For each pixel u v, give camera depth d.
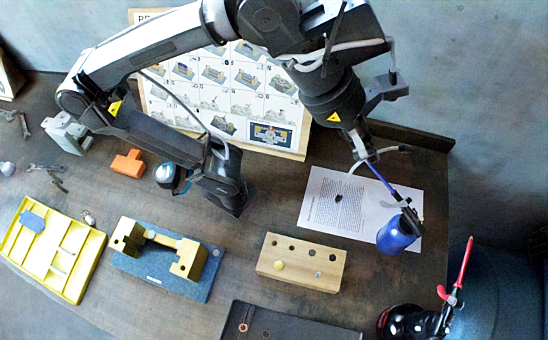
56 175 0.697
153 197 0.651
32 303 1.312
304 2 0.473
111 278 0.553
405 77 0.545
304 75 0.292
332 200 0.629
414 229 0.458
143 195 0.655
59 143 0.694
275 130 0.658
